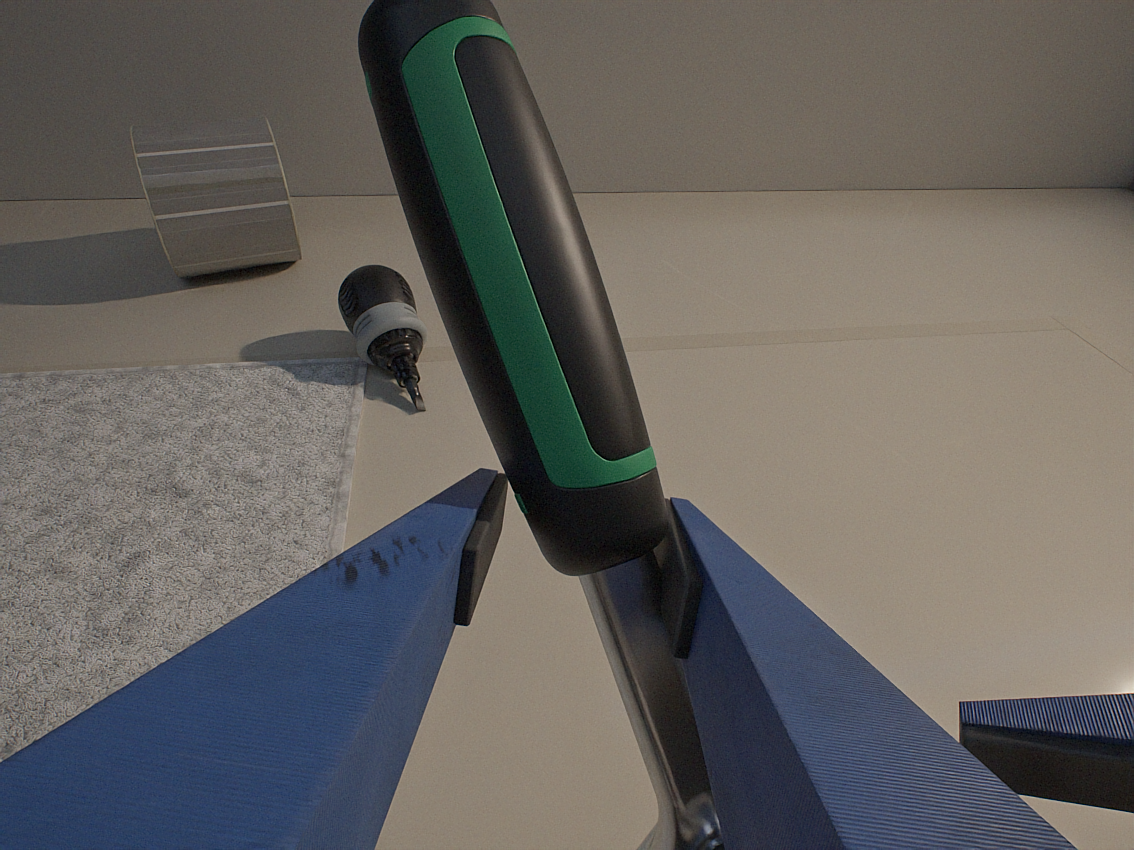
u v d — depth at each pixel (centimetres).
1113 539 39.5
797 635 6.3
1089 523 40.5
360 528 37.2
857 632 33.5
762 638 6.1
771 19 71.1
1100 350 57.0
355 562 6.4
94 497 37.4
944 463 44.2
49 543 34.7
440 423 44.7
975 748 7.9
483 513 8.9
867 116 79.9
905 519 39.9
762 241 71.5
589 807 26.5
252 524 36.5
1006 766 7.9
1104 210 85.2
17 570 33.3
